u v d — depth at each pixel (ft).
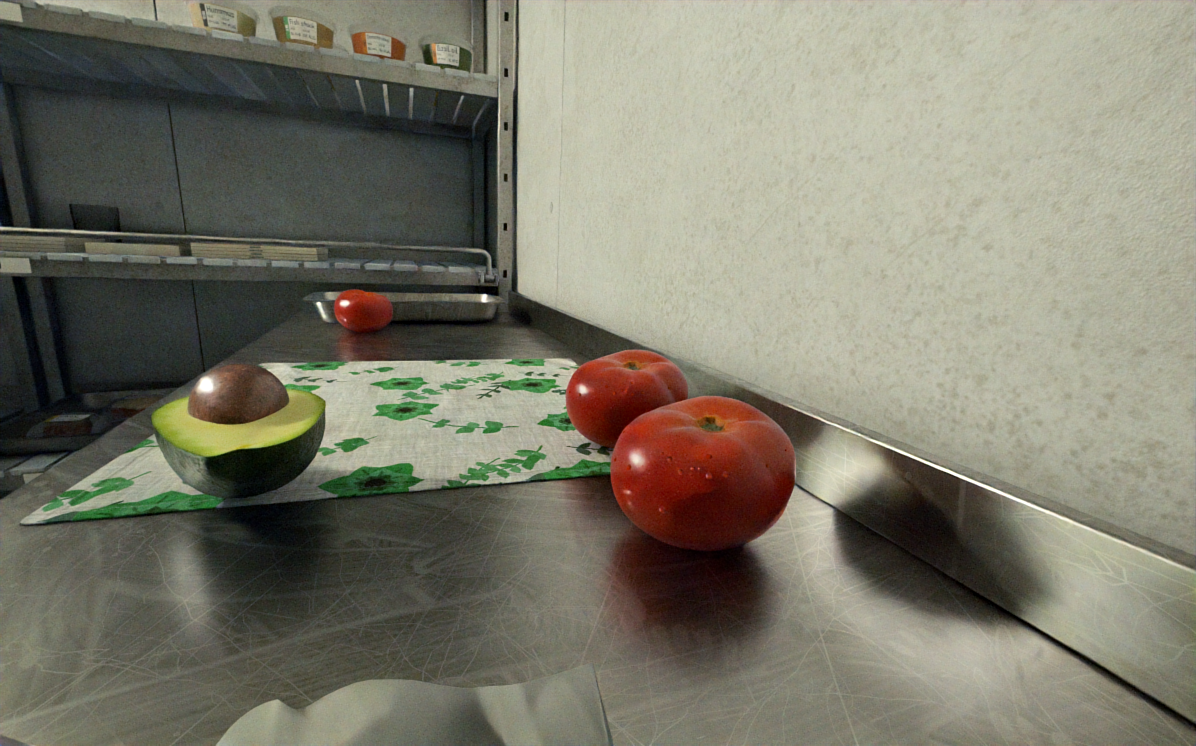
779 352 1.101
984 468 0.716
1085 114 0.596
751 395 1.063
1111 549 0.523
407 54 4.364
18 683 0.463
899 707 0.479
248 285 4.355
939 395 0.772
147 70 3.387
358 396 1.380
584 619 0.576
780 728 0.451
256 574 0.629
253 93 3.807
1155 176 0.543
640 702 0.472
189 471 0.661
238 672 0.485
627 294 1.840
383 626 0.552
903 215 0.817
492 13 4.147
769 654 0.537
